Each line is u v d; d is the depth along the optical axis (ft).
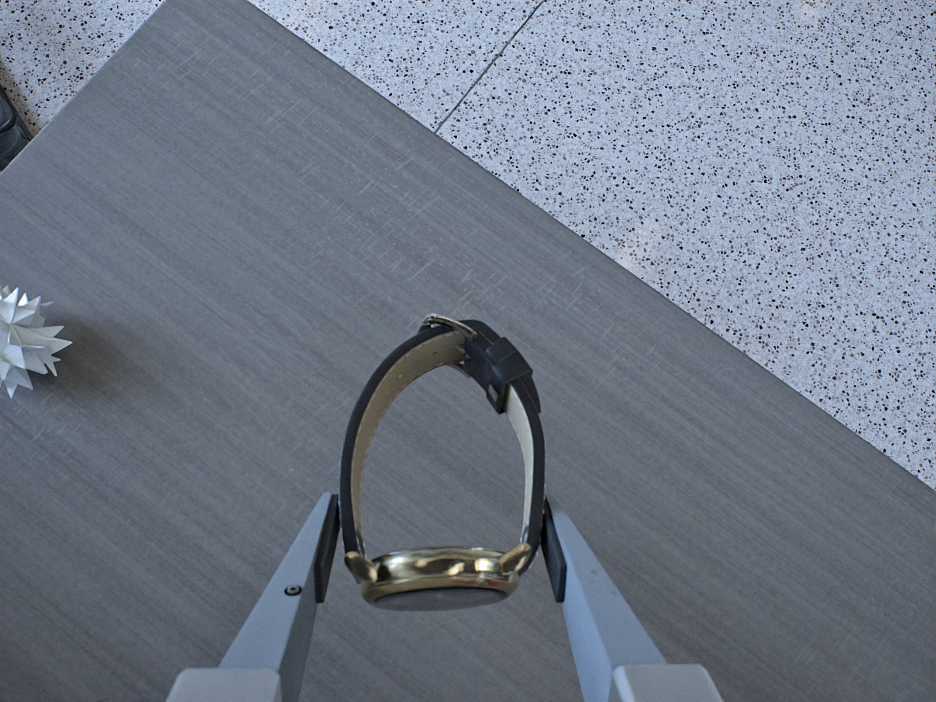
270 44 1.560
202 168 1.499
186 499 1.374
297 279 1.466
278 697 0.368
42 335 1.302
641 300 1.498
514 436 1.431
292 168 1.510
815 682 1.375
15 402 1.390
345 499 0.574
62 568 1.339
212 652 1.326
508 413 0.681
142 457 1.384
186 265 1.459
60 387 1.400
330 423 1.416
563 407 1.447
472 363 0.685
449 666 1.345
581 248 1.512
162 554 1.353
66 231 1.458
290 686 0.420
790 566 1.414
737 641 1.381
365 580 0.533
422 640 1.351
